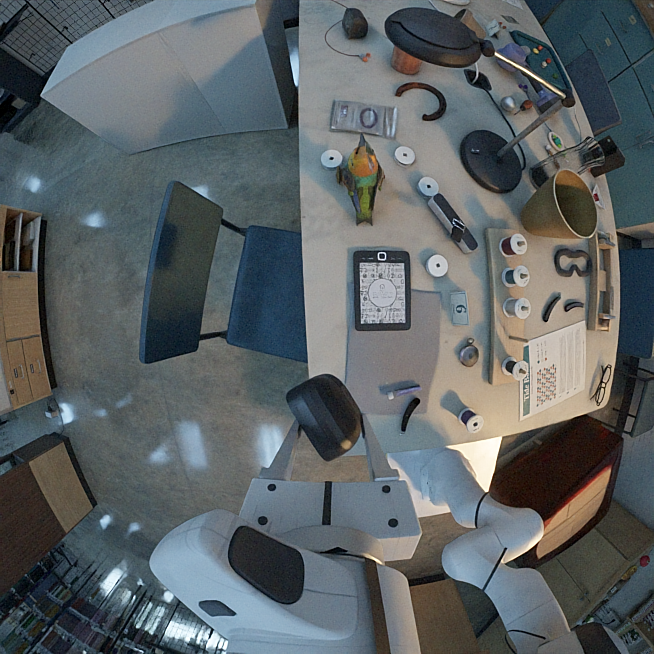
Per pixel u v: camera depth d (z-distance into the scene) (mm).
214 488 1421
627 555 591
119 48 369
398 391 522
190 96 772
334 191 482
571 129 420
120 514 1535
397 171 473
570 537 913
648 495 770
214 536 61
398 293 497
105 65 415
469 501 497
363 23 353
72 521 1161
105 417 1385
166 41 425
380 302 500
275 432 1348
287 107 1013
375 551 103
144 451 1406
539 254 485
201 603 57
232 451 1374
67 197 1172
